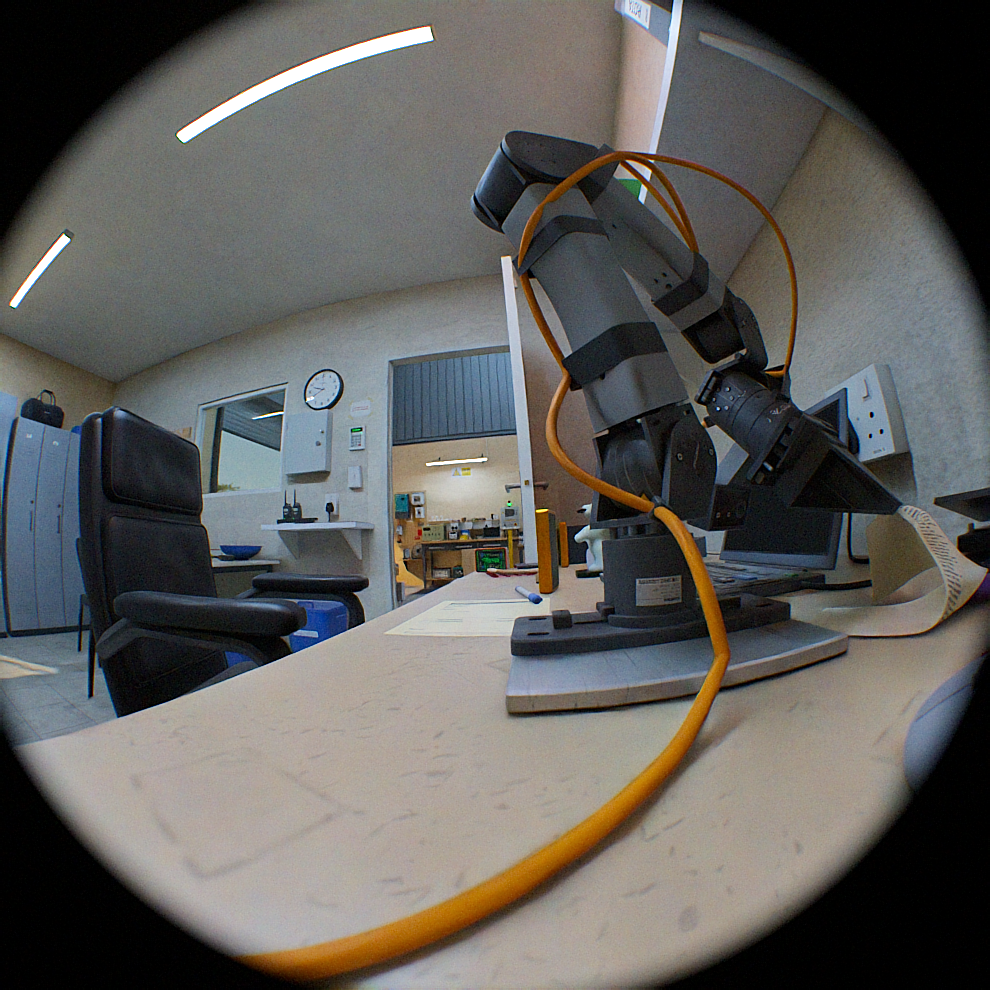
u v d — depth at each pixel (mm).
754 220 544
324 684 194
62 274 1311
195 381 2698
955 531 225
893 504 173
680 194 525
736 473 317
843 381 446
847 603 215
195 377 2705
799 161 359
